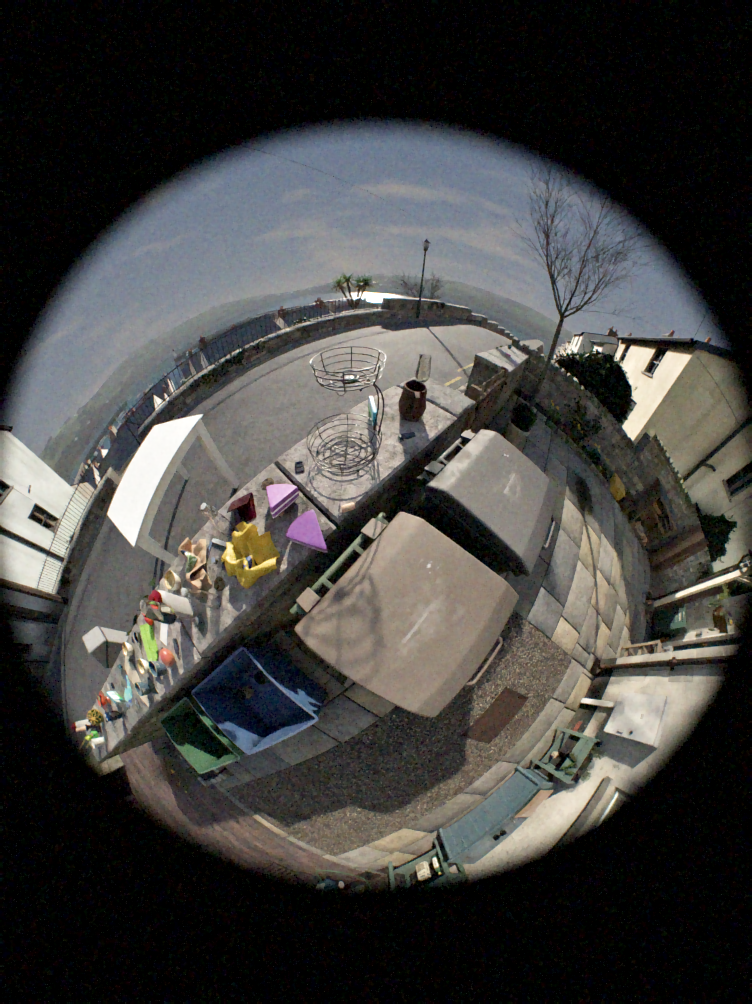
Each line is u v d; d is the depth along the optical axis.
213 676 0.449
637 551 1.544
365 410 1.024
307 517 0.668
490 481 0.727
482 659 0.457
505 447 0.828
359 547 0.665
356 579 0.565
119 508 0.687
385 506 1.084
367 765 0.639
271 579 0.619
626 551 1.579
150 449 0.987
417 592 0.539
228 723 0.344
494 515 0.661
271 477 0.810
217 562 0.572
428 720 0.947
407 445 0.914
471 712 0.945
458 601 0.528
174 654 0.374
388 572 0.562
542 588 1.484
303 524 0.657
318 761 0.622
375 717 0.975
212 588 0.571
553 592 1.451
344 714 0.978
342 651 0.452
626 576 1.356
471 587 0.547
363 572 0.575
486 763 0.489
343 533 0.874
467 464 0.761
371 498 0.827
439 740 0.801
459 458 0.803
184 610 0.462
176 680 0.303
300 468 0.834
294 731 0.379
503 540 0.621
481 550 0.754
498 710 0.903
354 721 0.944
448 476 0.744
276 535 0.695
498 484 0.724
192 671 0.386
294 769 0.495
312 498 0.777
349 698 1.071
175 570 0.571
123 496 0.744
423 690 0.398
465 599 0.530
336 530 0.744
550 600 1.414
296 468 0.826
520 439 2.224
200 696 0.369
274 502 0.651
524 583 1.525
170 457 0.921
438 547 0.602
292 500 0.723
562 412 2.676
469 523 0.695
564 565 1.583
